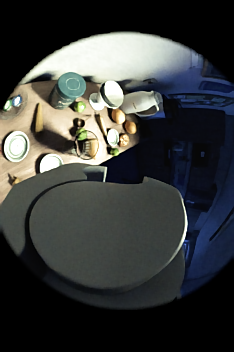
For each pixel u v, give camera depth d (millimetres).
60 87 170
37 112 199
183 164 2448
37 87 165
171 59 195
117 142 566
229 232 903
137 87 566
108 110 490
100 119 428
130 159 2386
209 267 737
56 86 166
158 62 236
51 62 111
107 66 258
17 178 180
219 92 367
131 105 502
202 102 802
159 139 2014
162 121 1786
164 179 2387
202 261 1144
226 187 1648
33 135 222
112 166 1888
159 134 1961
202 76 244
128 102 494
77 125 350
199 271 959
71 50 101
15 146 168
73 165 61
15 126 154
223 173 1778
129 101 488
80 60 170
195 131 1485
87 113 389
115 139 565
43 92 196
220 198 1911
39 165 261
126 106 520
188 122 1489
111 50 154
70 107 313
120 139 585
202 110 1207
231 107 595
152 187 53
